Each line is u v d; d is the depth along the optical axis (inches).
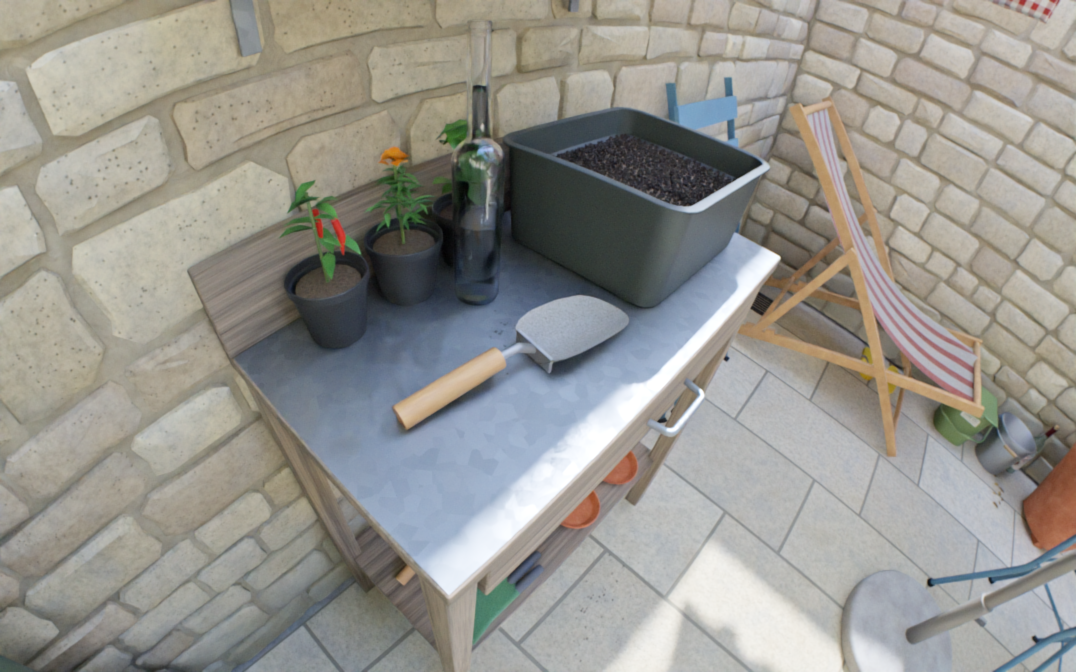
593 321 20.83
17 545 17.08
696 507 51.07
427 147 21.57
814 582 44.74
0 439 14.47
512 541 15.06
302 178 18.22
